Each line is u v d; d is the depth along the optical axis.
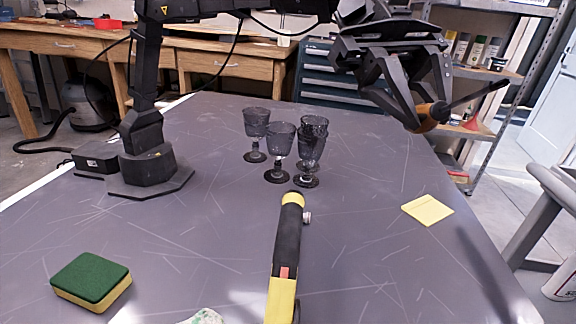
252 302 0.440
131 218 0.572
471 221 0.677
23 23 1.662
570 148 2.371
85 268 0.424
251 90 2.366
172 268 0.478
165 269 0.475
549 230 1.818
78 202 0.596
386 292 0.480
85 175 0.672
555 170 0.656
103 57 1.706
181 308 0.419
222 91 2.381
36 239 0.499
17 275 0.434
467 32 1.935
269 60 1.582
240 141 0.932
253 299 0.444
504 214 1.928
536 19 1.827
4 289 0.410
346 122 1.187
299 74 1.787
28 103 2.608
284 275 0.368
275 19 2.067
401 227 0.633
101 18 1.707
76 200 0.601
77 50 1.706
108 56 1.718
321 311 0.438
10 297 0.401
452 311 0.459
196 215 0.601
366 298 0.466
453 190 0.795
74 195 0.615
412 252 0.568
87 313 0.396
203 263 0.495
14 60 2.214
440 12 1.899
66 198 0.603
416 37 0.328
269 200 0.672
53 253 0.478
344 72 0.303
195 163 0.784
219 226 0.579
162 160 0.653
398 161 0.919
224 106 1.213
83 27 1.654
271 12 2.027
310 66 1.716
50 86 2.487
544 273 0.831
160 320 0.400
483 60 1.888
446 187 0.805
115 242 0.514
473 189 2.059
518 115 4.259
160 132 0.680
